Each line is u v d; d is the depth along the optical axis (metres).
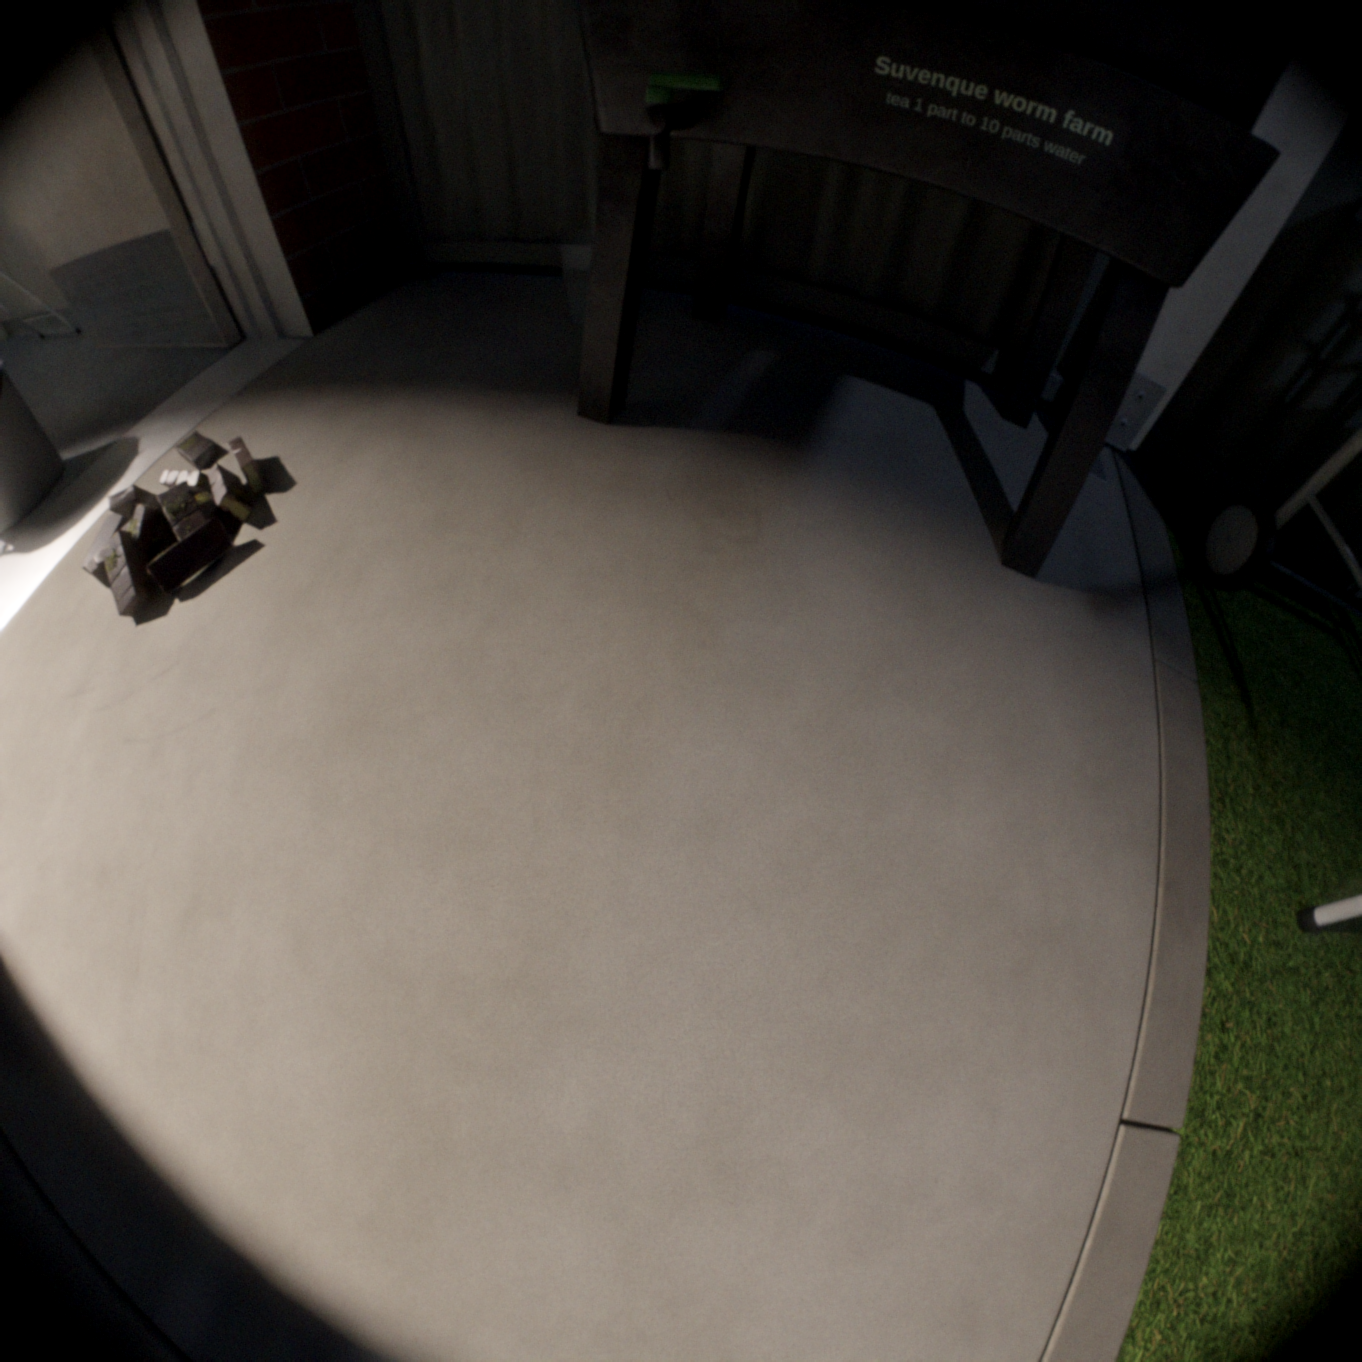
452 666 0.455
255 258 0.666
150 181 0.474
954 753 0.435
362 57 0.506
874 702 0.456
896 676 0.470
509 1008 0.329
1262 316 0.409
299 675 0.444
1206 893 0.370
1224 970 0.331
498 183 0.734
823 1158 0.284
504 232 0.827
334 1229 0.231
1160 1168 0.253
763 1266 0.244
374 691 0.440
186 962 0.310
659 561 0.519
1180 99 0.152
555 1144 0.284
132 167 0.448
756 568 0.521
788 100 0.272
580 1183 0.271
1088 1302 0.205
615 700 0.446
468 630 0.474
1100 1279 0.214
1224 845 0.392
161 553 0.494
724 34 0.237
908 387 0.729
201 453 0.594
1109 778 0.427
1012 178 0.258
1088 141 0.208
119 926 0.312
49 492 0.610
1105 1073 0.300
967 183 0.278
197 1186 0.224
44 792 0.357
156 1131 0.237
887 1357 0.202
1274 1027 0.297
